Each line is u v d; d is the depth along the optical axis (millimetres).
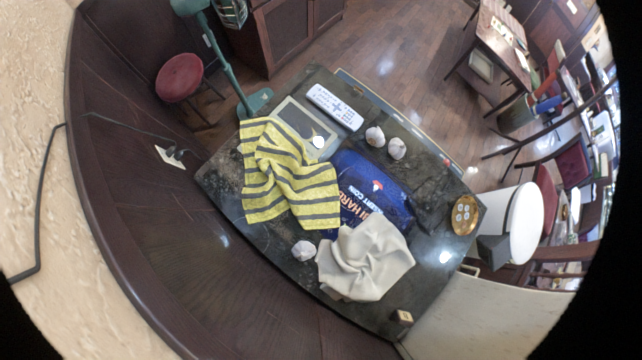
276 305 303
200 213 442
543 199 569
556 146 1014
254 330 193
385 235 477
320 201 521
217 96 1408
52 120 151
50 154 122
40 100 132
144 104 724
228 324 174
